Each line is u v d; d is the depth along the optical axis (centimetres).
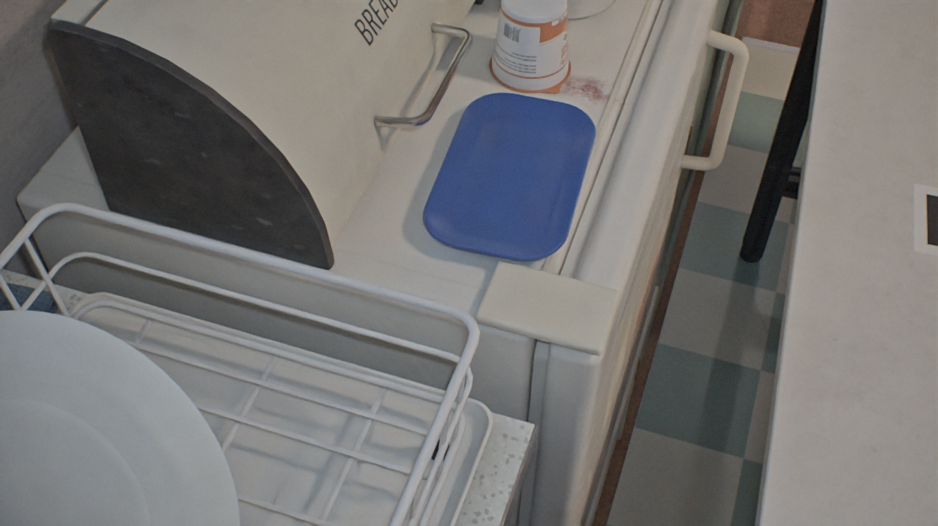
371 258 76.3
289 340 81.8
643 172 82.8
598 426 88.4
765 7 246.5
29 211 80.6
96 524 53.9
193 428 52.6
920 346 91.1
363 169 78.3
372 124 78.7
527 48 85.8
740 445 167.9
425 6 85.5
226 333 74.5
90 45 65.9
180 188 73.8
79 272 84.8
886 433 85.2
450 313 64.1
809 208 101.9
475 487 69.9
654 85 89.9
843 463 83.3
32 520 54.8
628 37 93.9
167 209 76.2
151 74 66.1
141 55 65.4
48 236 82.3
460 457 71.0
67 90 70.0
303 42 73.1
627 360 109.0
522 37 85.2
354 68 76.7
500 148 83.1
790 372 89.1
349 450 68.4
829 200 102.7
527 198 79.5
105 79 67.9
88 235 80.3
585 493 96.3
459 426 69.5
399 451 71.3
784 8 246.4
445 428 61.8
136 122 70.0
